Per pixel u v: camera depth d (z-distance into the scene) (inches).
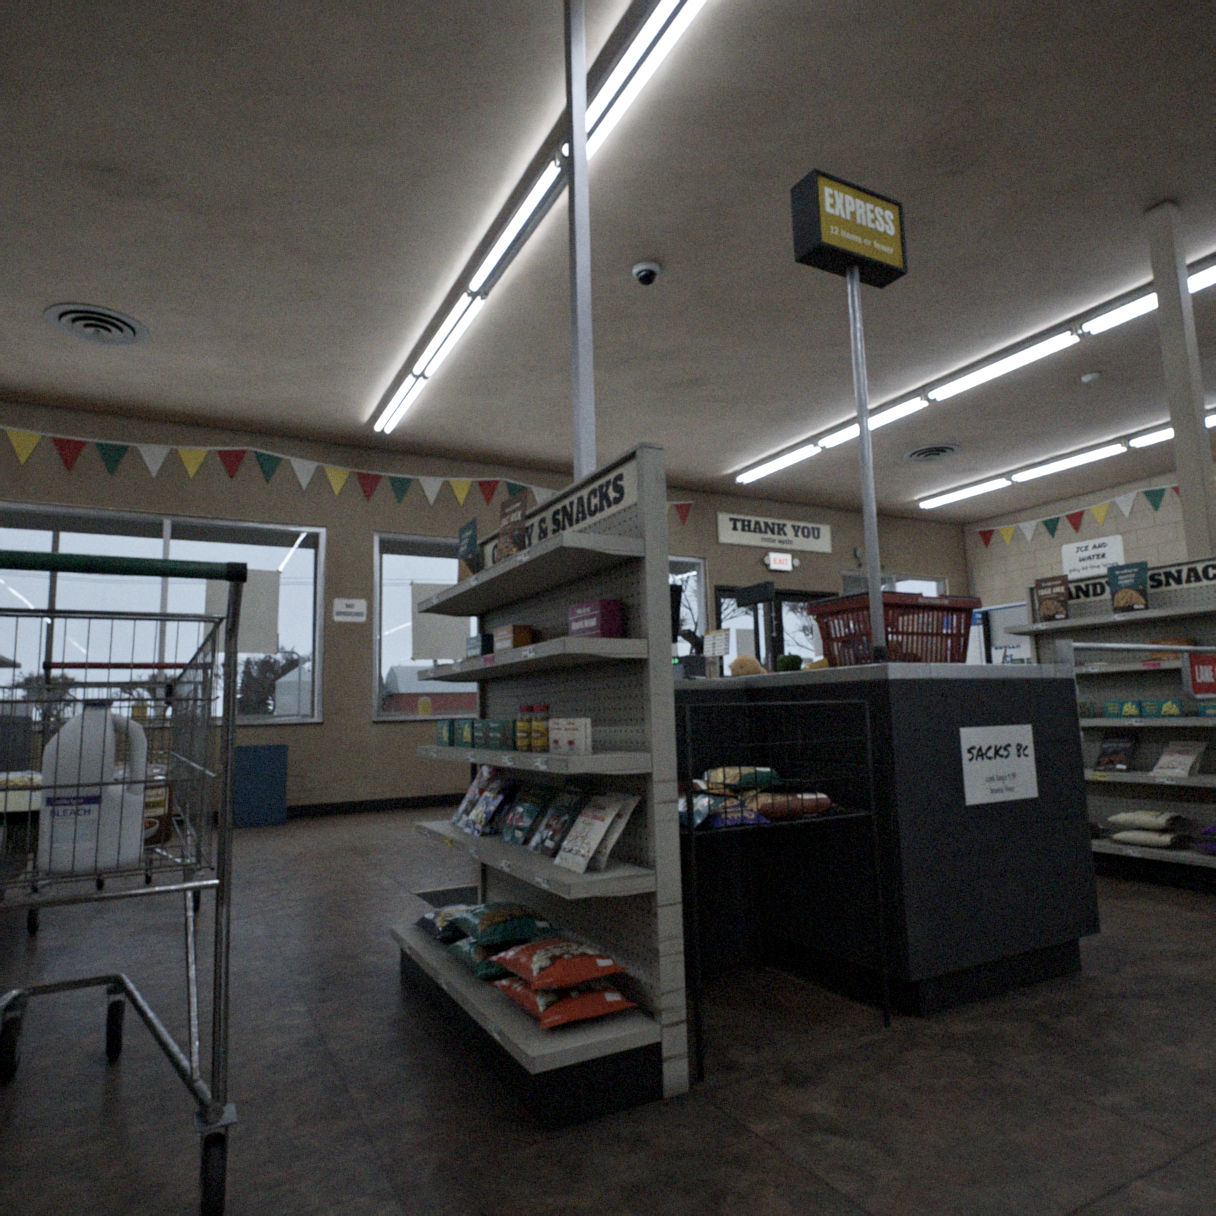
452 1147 56.71
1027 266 178.20
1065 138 138.01
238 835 219.81
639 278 173.62
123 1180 53.75
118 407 242.03
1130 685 145.43
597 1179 52.30
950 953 79.18
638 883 64.32
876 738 81.05
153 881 157.70
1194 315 203.30
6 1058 68.52
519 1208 49.45
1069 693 93.65
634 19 111.88
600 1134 57.89
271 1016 83.11
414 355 213.13
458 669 87.03
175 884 52.29
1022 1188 50.02
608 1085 60.95
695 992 66.57
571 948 67.24
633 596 71.49
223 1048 50.72
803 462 315.43
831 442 282.41
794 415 264.63
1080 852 90.89
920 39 116.62
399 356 213.46
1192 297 194.12
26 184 142.09
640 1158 54.62
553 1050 59.33
